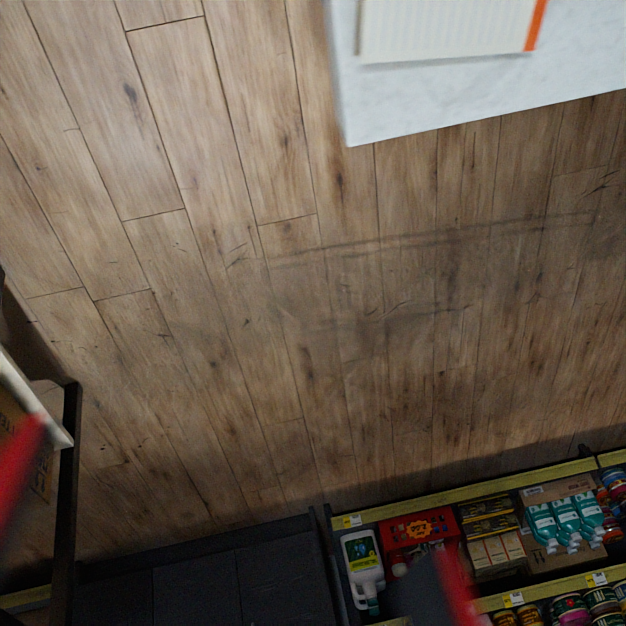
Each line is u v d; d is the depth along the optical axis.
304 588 2.350
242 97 1.279
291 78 1.269
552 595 2.267
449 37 0.325
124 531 2.436
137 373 1.808
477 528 2.434
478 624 0.097
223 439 2.121
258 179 1.423
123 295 1.592
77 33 1.136
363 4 0.308
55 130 1.256
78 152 1.298
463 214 1.608
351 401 2.100
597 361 2.204
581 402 2.379
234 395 1.963
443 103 0.364
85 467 2.089
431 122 0.371
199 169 1.377
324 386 2.015
